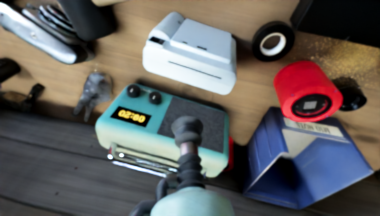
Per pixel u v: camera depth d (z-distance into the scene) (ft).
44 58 1.296
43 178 1.449
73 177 1.486
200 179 0.296
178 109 1.131
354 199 1.745
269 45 0.937
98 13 0.848
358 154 0.978
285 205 1.440
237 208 1.503
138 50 1.101
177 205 0.215
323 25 0.720
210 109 1.217
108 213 1.339
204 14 0.884
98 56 1.194
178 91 1.289
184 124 0.377
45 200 1.343
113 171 1.564
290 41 0.849
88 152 1.659
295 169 1.549
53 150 1.629
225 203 0.233
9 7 0.809
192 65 0.667
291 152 1.553
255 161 1.291
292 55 0.956
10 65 1.335
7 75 1.328
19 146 1.610
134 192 1.466
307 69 0.894
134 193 1.460
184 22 0.848
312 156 1.367
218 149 0.987
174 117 1.071
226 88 0.717
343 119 1.207
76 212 1.317
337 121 1.170
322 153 1.272
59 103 1.668
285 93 0.885
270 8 0.821
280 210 1.553
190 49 0.684
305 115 0.907
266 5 0.815
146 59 0.686
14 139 1.657
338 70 0.974
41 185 1.411
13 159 1.520
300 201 1.424
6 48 1.293
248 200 1.566
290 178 1.602
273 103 1.212
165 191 0.274
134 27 1.000
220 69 0.658
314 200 1.278
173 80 1.222
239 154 1.759
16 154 1.555
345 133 1.091
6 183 1.381
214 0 0.835
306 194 1.368
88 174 1.519
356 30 0.714
